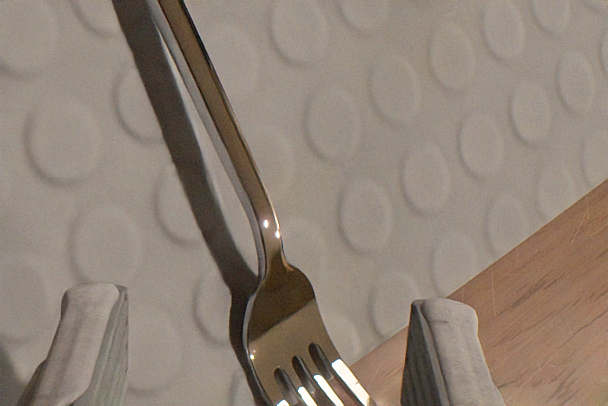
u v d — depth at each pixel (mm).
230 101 332
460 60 375
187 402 322
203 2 329
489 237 378
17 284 300
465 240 373
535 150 391
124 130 316
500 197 381
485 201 378
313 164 345
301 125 343
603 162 408
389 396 359
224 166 319
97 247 311
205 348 325
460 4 377
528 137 389
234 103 333
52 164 306
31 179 303
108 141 313
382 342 355
